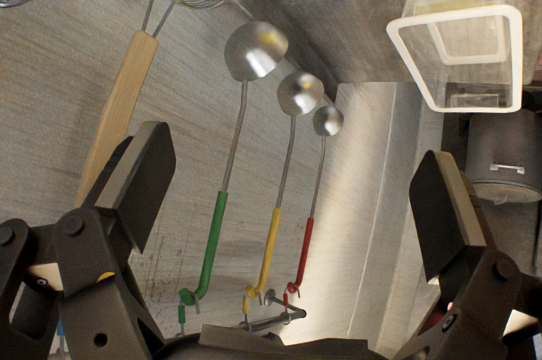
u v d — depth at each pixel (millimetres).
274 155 577
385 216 1329
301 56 583
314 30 545
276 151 581
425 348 55
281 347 52
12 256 57
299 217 683
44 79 248
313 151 700
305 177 683
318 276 812
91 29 276
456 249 70
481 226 75
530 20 344
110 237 69
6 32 210
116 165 84
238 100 479
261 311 606
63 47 257
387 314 1678
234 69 367
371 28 495
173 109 382
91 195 76
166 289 405
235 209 506
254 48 343
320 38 566
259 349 51
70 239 61
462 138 1654
